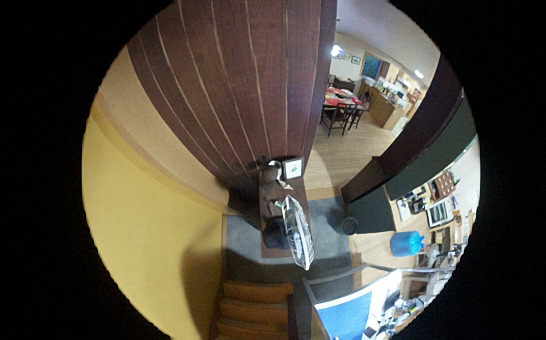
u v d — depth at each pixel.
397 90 2.644
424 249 0.743
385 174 0.844
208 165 0.728
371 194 1.059
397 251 0.955
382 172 0.869
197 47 0.157
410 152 0.526
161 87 0.214
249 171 0.848
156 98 0.239
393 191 0.735
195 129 0.449
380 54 1.629
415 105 2.667
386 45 0.783
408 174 0.562
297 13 0.112
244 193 1.277
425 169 0.389
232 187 1.101
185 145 0.525
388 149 0.777
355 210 1.377
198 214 0.989
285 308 0.688
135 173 0.339
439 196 0.961
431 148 0.317
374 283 0.483
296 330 0.277
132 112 0.153
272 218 0.648
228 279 1.103
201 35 0.125
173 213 0.652
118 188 0.192
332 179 1.889
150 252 0.301
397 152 0.670
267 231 0.358
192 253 0.721
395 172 0.725
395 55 1.052
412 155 0.509
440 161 0.247
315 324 0.289
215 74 0.264
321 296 0.941
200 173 0.690
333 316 0.371
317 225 1.525
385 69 1.993
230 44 0.186
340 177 1.900
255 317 0.587
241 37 0.174
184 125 0.412
